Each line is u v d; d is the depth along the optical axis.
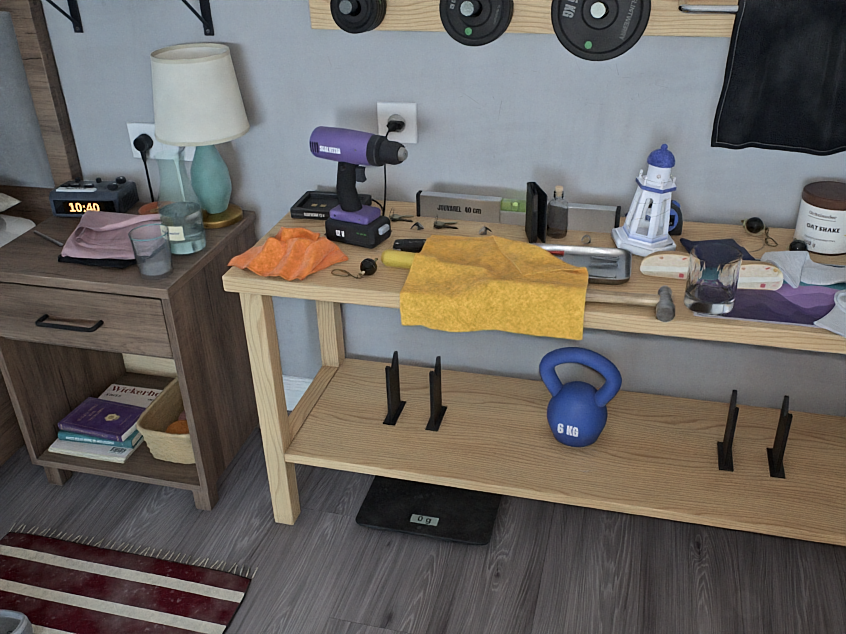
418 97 1.747
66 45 1.900
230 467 2.043
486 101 1.714
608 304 1.414
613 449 1.742
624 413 1.849
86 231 1.744
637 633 1.581
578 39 1.528
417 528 1.808
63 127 1.973
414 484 1.932
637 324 1.382
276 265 1.568
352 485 1.972
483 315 1.445
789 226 1.679
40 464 1.958
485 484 1.663
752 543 1.772
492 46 1.658
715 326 1.348
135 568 1.757
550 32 1.598
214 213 1.865
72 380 2.052
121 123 1.962
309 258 1.551
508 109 1.711
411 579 1.715
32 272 1.686
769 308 1.381
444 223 1.721
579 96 1.662
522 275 1.479
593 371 1.959
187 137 1.708
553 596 1.665
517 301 1.422
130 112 1.942
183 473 1.892
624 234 1.592
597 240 1.639
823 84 1.449
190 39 1.815
